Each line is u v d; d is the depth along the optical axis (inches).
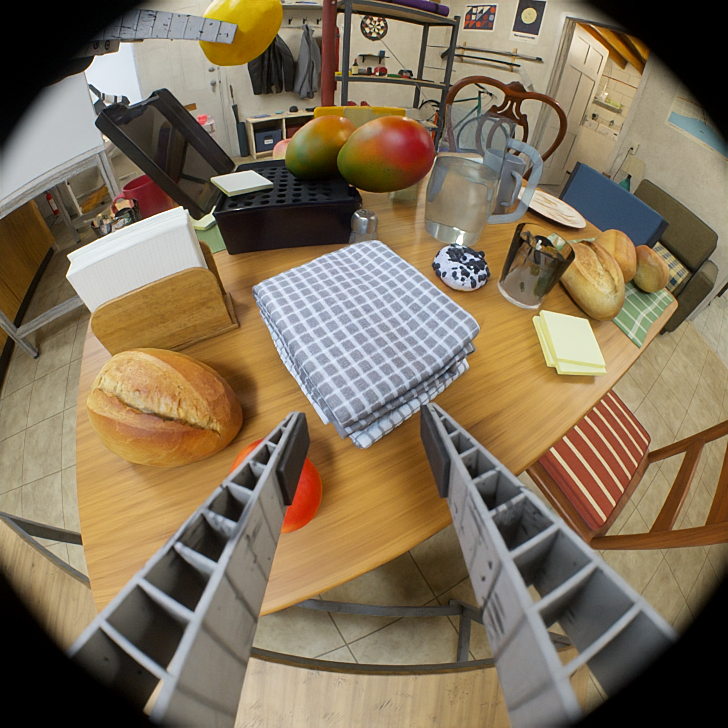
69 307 41.03
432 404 3.73
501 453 9.56
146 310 8.99
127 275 7.93
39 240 55.50
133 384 6.76
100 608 5.07
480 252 14.67
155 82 66.84
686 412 43.94
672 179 52.28
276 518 2.45
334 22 41.97
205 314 10.64
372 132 12.40
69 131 21.23
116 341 9.07
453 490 2.51
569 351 11.51
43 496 27.20
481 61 89.47
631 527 31.01
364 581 28.72
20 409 34.54
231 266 14.69
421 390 9.31
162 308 9.34
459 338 8.87
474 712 7.00
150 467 8.32
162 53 58.79
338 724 6.77
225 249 15.63
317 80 95.42
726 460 10.23
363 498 8.53
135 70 42.78
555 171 113.05
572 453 19.55
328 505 8.33
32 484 27.63
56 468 30.44
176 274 8.76
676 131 42.55
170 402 7.05
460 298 14.13
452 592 27.98
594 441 20.01
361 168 13.75
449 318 9.19
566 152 105.48
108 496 7.41
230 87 81.17
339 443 9.55
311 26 74.79
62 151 22.53
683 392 47.32
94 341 11.23
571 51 58.39
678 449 17.15
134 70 42.90
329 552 7.49
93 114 21.92
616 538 14.30
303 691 7.76
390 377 8.38
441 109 70.88
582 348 11.65
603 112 116.92
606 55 60.46
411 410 9.54
